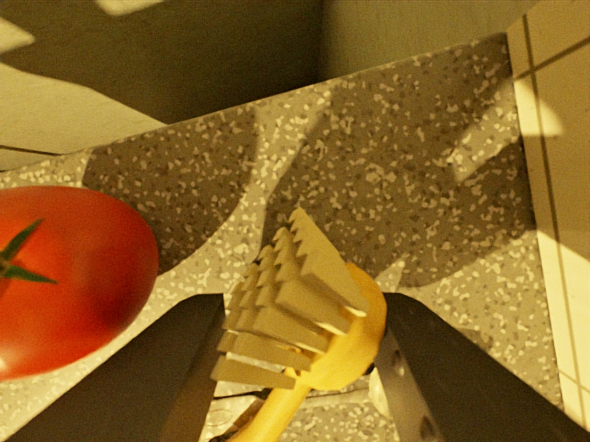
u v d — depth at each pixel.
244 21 0.432
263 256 0.106
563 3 0.083
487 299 0.120
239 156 0.117
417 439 0.063
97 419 0.056
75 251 0.077
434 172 0.114
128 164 0.120
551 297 0.115
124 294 0.086
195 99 0.668
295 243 0.086
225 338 0.084
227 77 0.599
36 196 0.080
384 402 0.120
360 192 0.117
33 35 0.357
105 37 0.392
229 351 0.082
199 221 0.121
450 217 0.116
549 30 0.089
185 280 0.125
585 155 0.087
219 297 0.097
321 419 0.130
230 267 0.123
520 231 0.115
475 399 0.060
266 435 0.108
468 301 0.120
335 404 0.129
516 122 0.110
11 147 0.678
